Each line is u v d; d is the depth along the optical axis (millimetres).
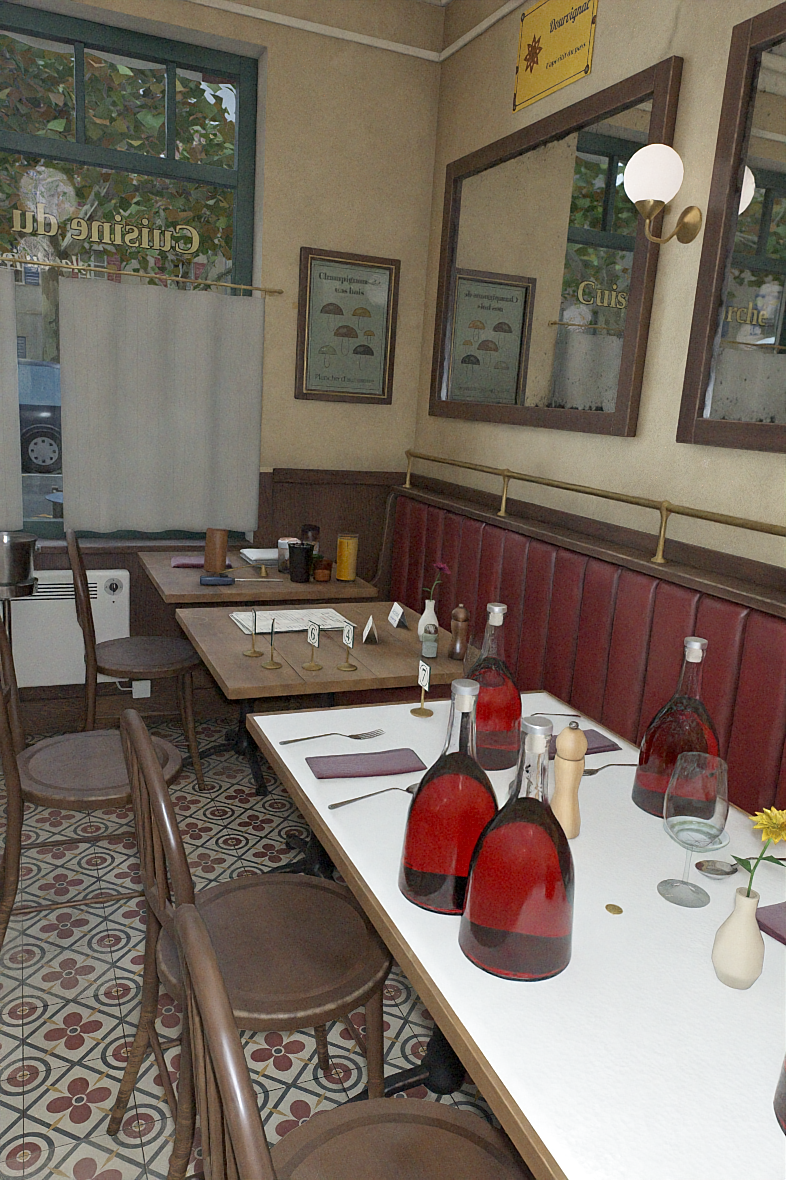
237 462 3457
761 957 998
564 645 2561
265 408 3520
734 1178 761
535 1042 903
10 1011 1952
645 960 1050
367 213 3506
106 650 3040
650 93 2316
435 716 1804
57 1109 1703
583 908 1149
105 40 3147
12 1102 1713
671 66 2229
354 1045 1917
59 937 2216
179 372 3324
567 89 2708
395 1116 1162
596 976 1014
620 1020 944
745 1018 962
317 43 3293
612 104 2447
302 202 3399
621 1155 775
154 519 3348
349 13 3314
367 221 3513
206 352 3282
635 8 2410
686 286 2249
